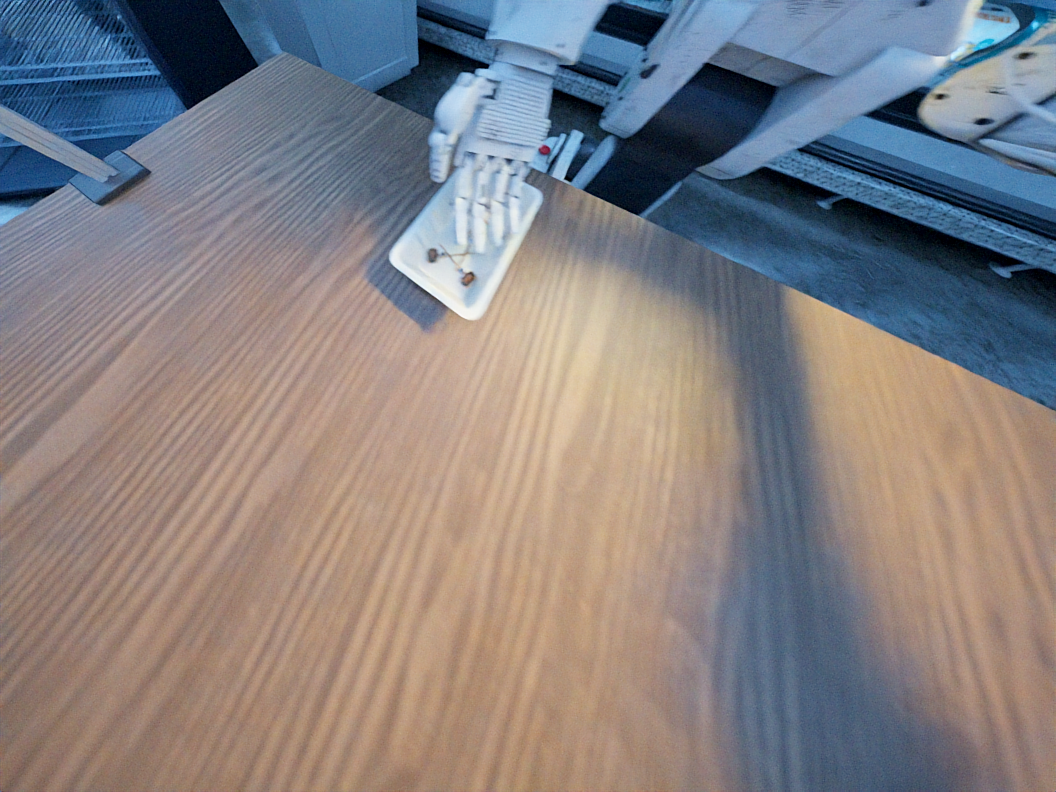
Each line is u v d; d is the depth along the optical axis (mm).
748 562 213
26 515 203
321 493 218
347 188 371
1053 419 277
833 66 274
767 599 203
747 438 254
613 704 177
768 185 1433
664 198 478
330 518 212
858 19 243
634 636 191
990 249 1175
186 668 174
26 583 187
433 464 231
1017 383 999
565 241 349
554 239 349
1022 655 197
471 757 164
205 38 1152
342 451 232
